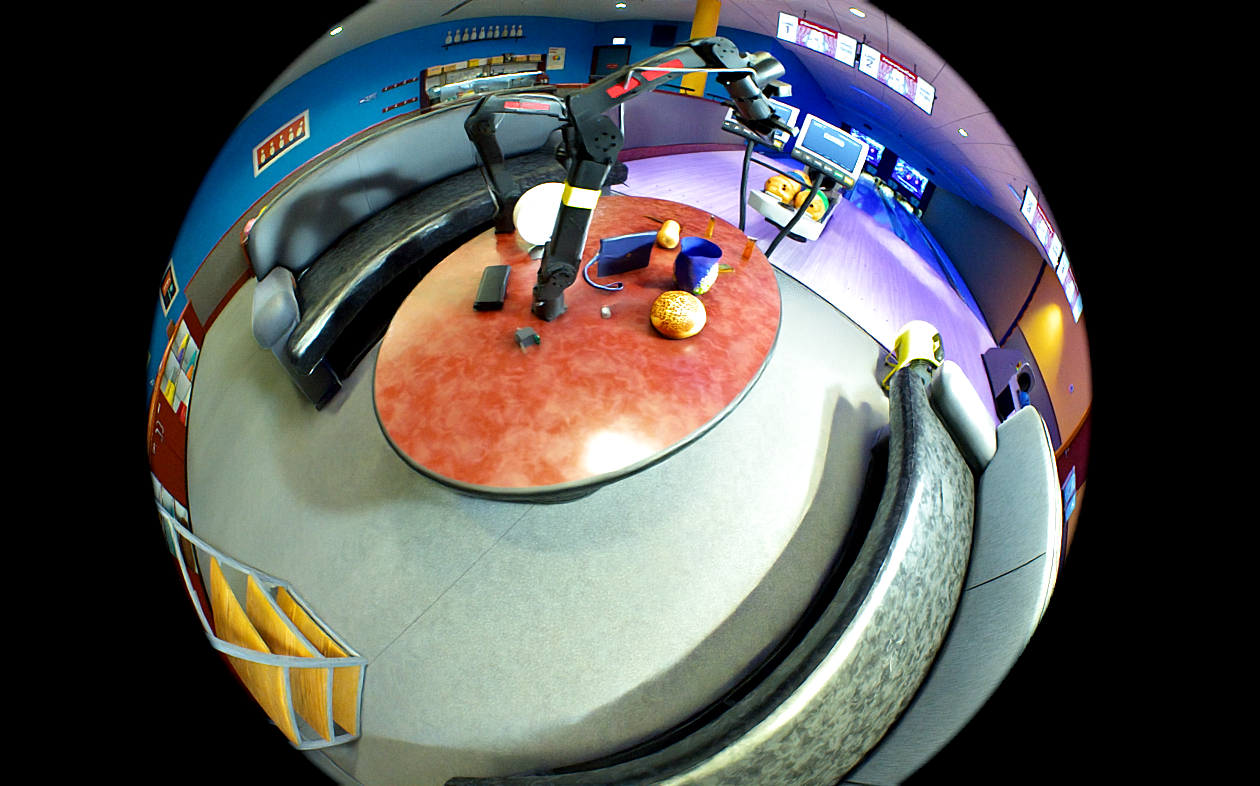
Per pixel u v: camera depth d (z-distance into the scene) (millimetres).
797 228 1571
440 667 621
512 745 499
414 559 802
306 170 1590
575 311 666
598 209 954
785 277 1845
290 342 667
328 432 966
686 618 811
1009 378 1451
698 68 263
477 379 553
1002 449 508
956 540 510
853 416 1287
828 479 1100
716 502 1024
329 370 983
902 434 780
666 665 723
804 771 202
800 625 757
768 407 1255
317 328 746
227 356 1042
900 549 518
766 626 794
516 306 661
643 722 603
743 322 709
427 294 667
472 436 494
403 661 595
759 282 817
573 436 515
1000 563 276
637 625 792
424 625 690
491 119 507
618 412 547
